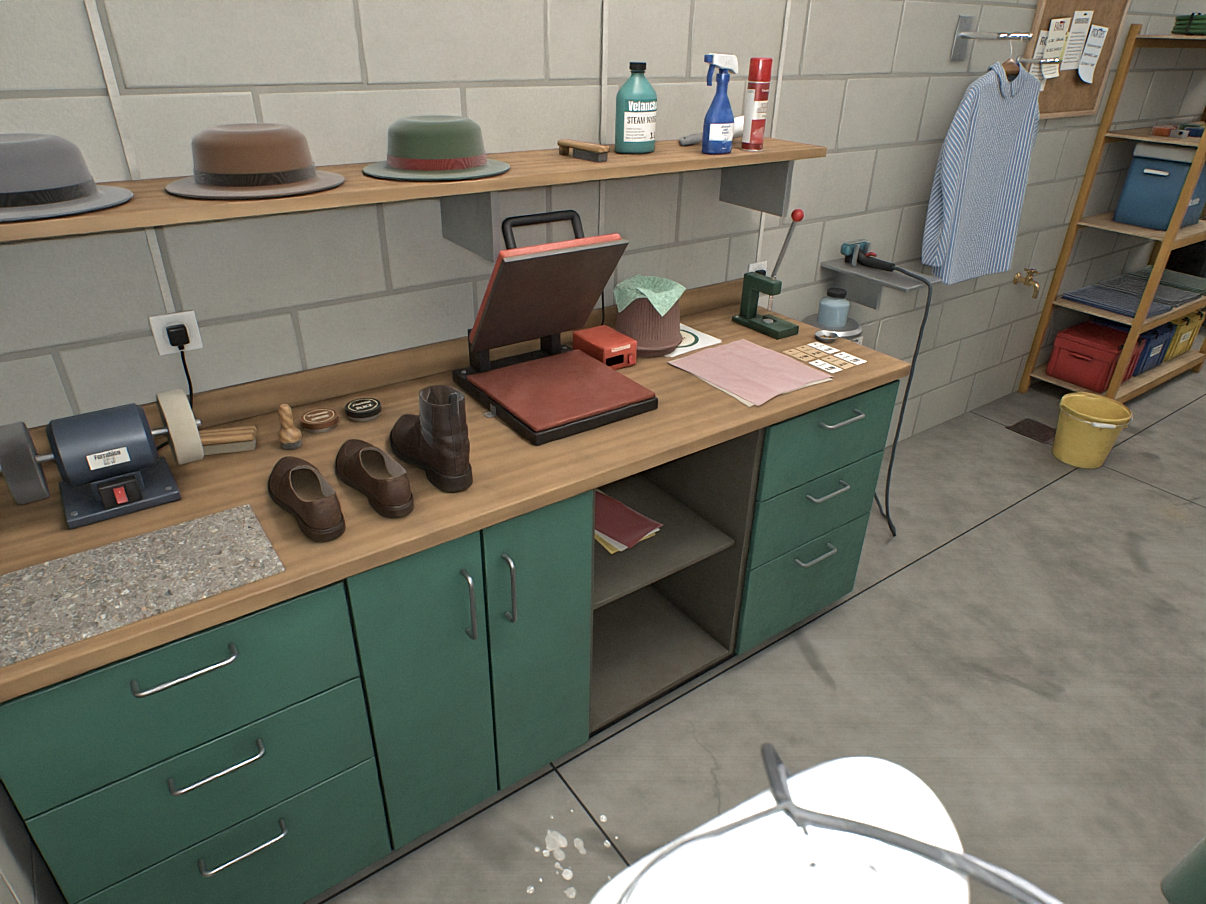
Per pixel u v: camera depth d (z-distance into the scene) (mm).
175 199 1304
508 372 1896
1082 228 3853
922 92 2697
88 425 1344
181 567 1262
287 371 1768
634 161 1787
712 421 1783
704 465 2098
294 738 1398
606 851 1800
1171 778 2018
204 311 1612
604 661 2187
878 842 304
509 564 1498
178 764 1276
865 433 2154
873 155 2678
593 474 1561
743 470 1972
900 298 3140
